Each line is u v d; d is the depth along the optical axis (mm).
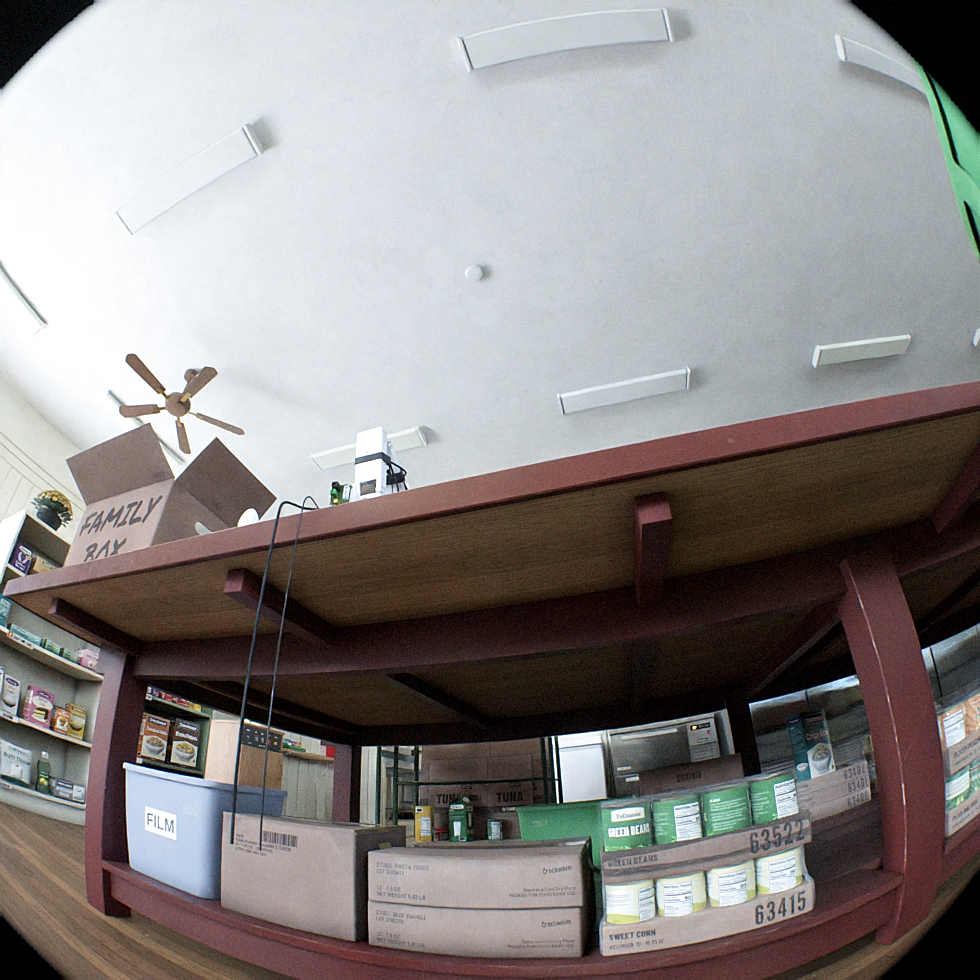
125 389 3939
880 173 2218
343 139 2421
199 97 1997
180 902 603
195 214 2688
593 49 1957
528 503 554
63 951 274
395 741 1874
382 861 625
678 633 714
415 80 2142
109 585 740
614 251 3136
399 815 8240
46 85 1347
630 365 4036
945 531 600
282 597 744
